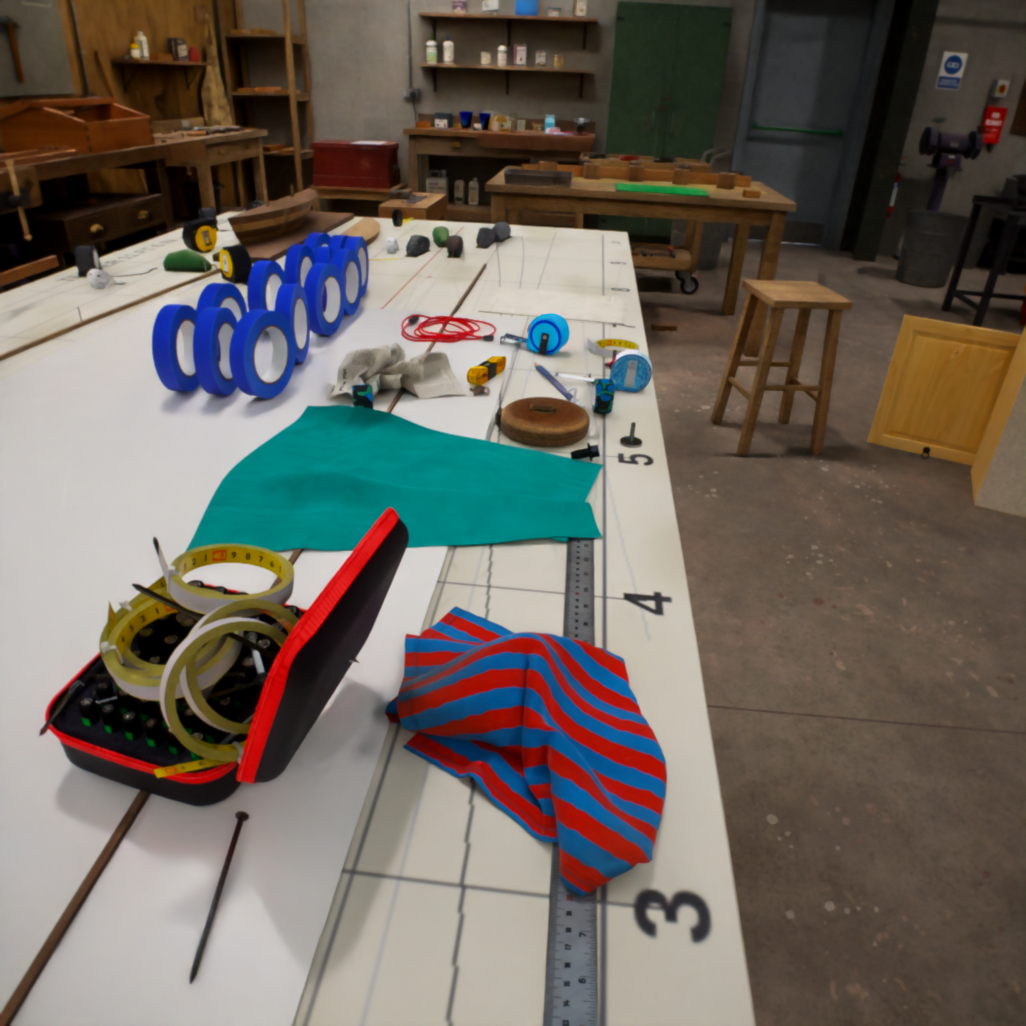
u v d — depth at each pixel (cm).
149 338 126.7
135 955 38.1
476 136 600.8
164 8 521.7
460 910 41.7
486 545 74.9
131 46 475.0
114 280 158.1
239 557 53.0
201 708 41.8
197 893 41.4
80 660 57.4
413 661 58.3
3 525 73.7
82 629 60.6
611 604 67.2
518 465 89.8
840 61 612.8
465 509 78.6
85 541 71.9
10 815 45.0
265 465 87.0
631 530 78.5
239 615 46.7
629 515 81.2
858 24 597.4
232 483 82.9
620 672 57.5
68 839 43.8
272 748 40.6
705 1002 37.7
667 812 48.0
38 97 410.5
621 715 54.3
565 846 43.9
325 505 78.7
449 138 607.5
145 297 148.2
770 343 261.3
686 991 38.2
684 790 49.6
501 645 53.6
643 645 62.5
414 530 75.9
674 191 355.2
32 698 53.6
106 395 104.1
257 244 192.1
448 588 68.3
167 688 39.3
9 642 58.7
